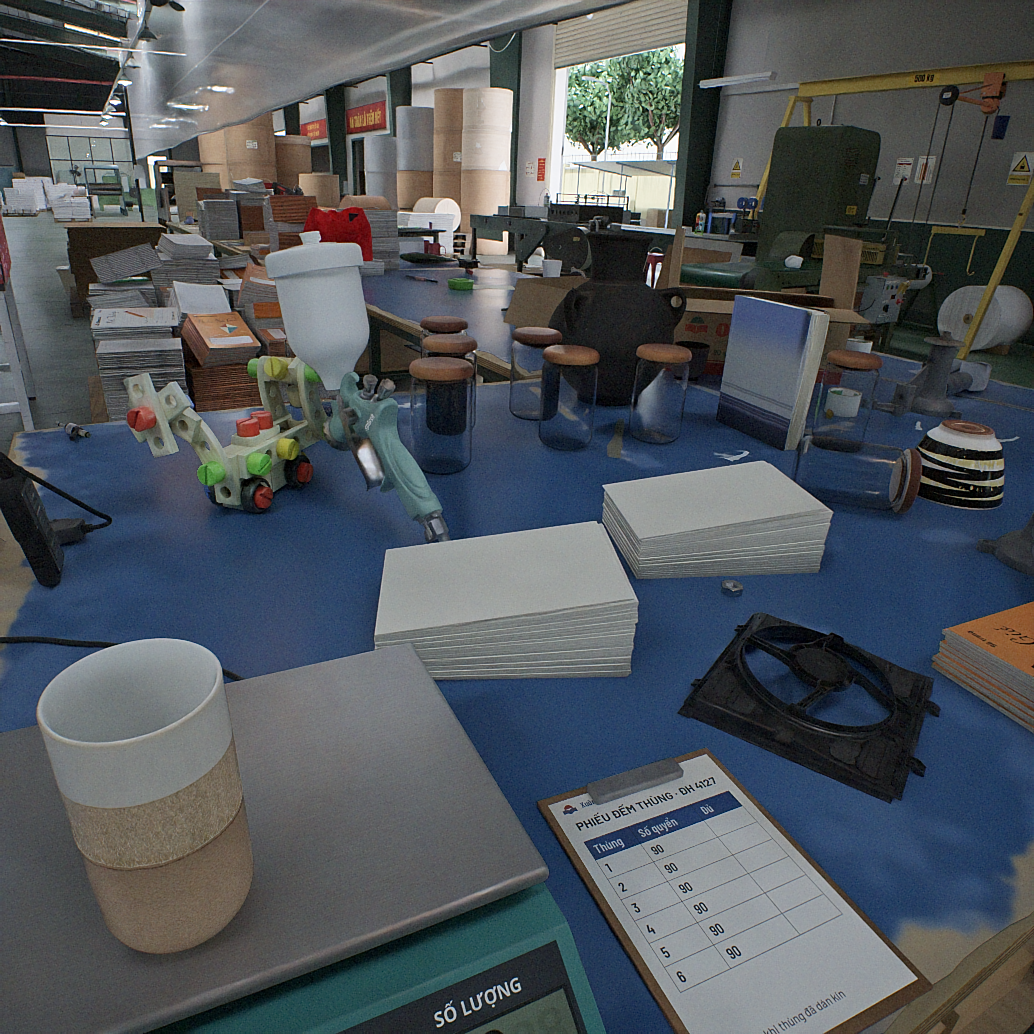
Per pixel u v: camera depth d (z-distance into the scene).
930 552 0.969
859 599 0.844
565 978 0.356
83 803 0.267
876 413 1.630
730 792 0.552
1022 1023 0.941
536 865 0.369
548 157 14.339
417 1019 0.329
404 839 0.381
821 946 0.436
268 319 2.543
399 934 0.336
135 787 0.264
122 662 0.311
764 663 0.719
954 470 1.115
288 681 0.499
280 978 0.312
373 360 2.902
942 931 0.451
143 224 7.034
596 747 0.600
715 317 1.859
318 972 0.340
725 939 0.439
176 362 2.214
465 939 0.360
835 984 0.413
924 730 0.632
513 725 0.621
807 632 0.722
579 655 0.675
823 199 5.208
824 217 5.239
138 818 0.270
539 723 0.624
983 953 0.438
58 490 0.790
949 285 8.126
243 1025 0.316
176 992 0.300
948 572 0.916
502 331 2.383
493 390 1.667
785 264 4.625
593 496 1.103
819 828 0.527
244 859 0.323
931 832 0.526
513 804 0.539
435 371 1.076
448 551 0.781
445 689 0.662
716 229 11.018
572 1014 0.347
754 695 0.635
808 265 4.656
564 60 13.366
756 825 0.523
